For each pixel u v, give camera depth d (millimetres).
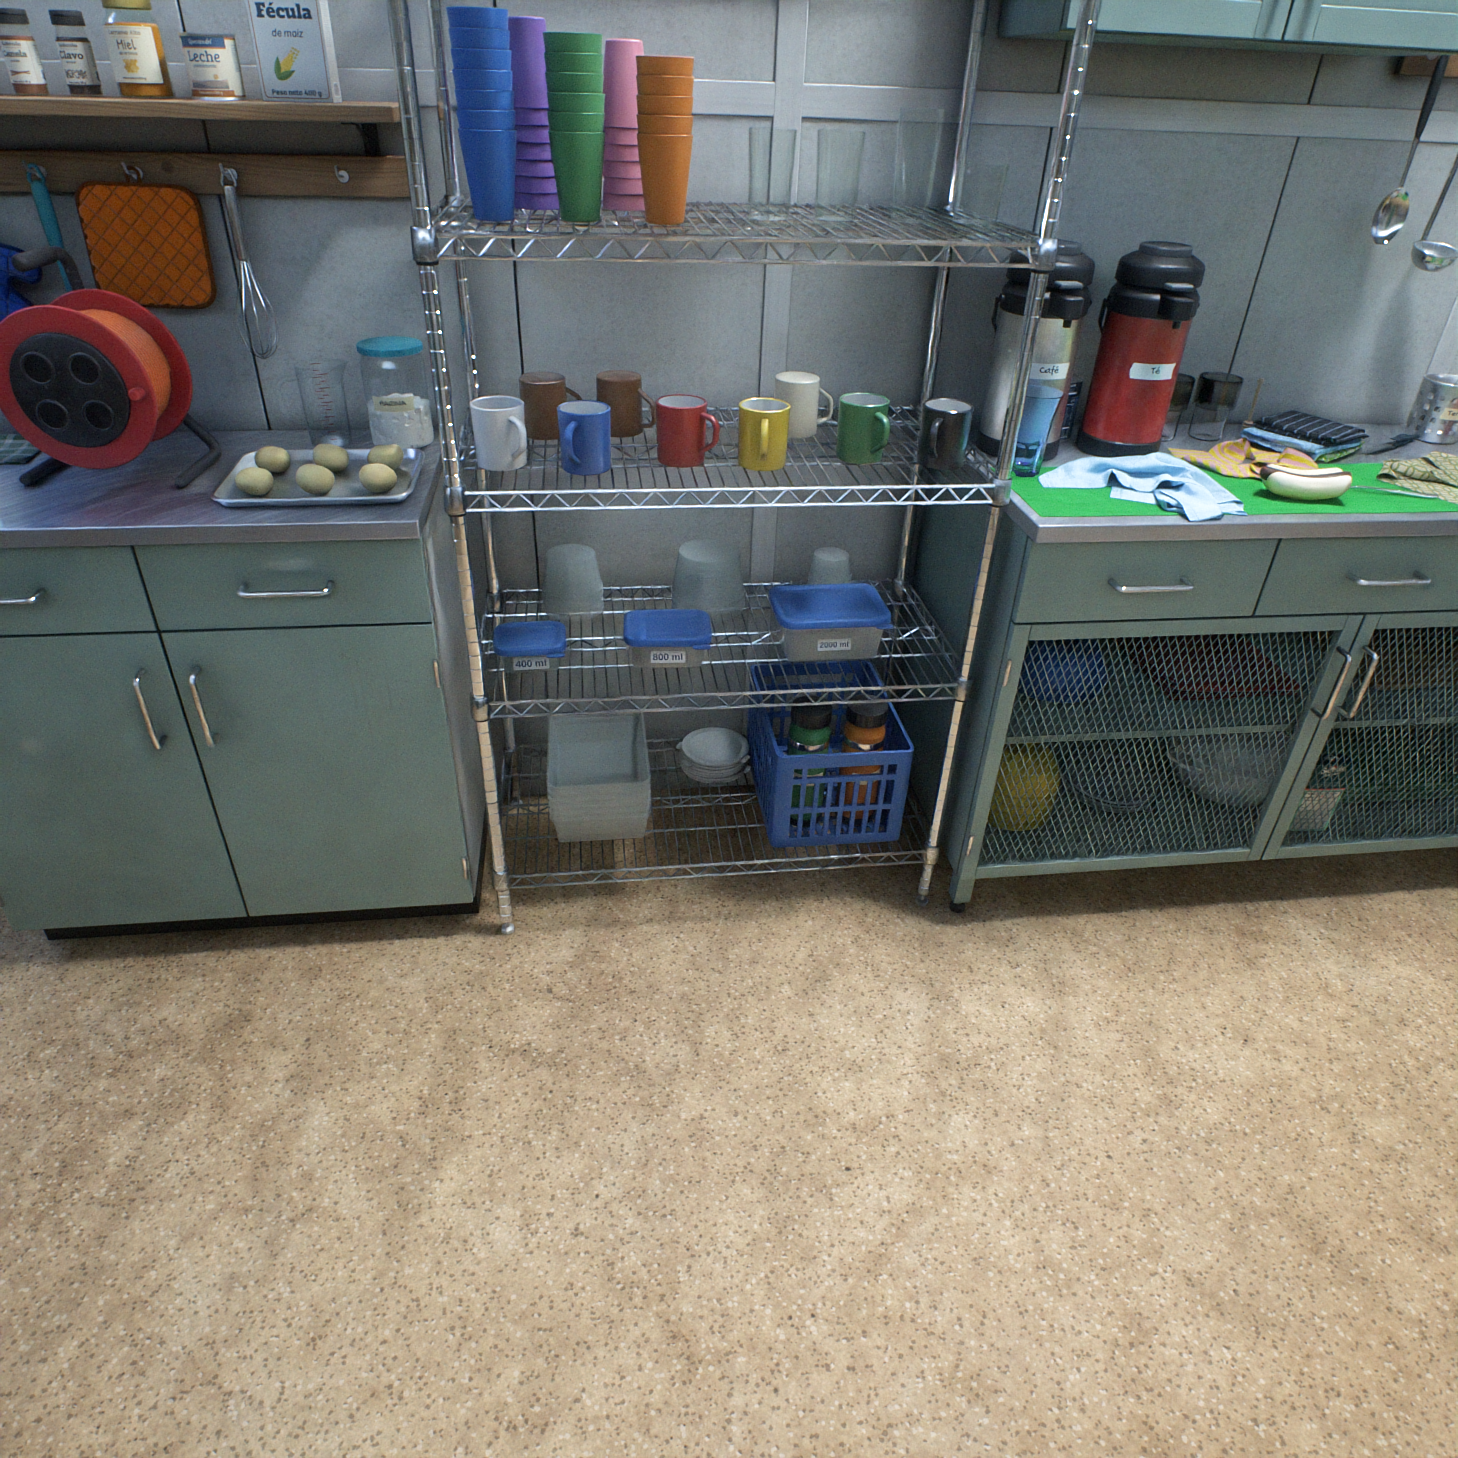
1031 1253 1483
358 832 1812
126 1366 1314
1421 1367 1361
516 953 1957
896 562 2166
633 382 1690
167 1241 1456
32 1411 1265
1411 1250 1501
